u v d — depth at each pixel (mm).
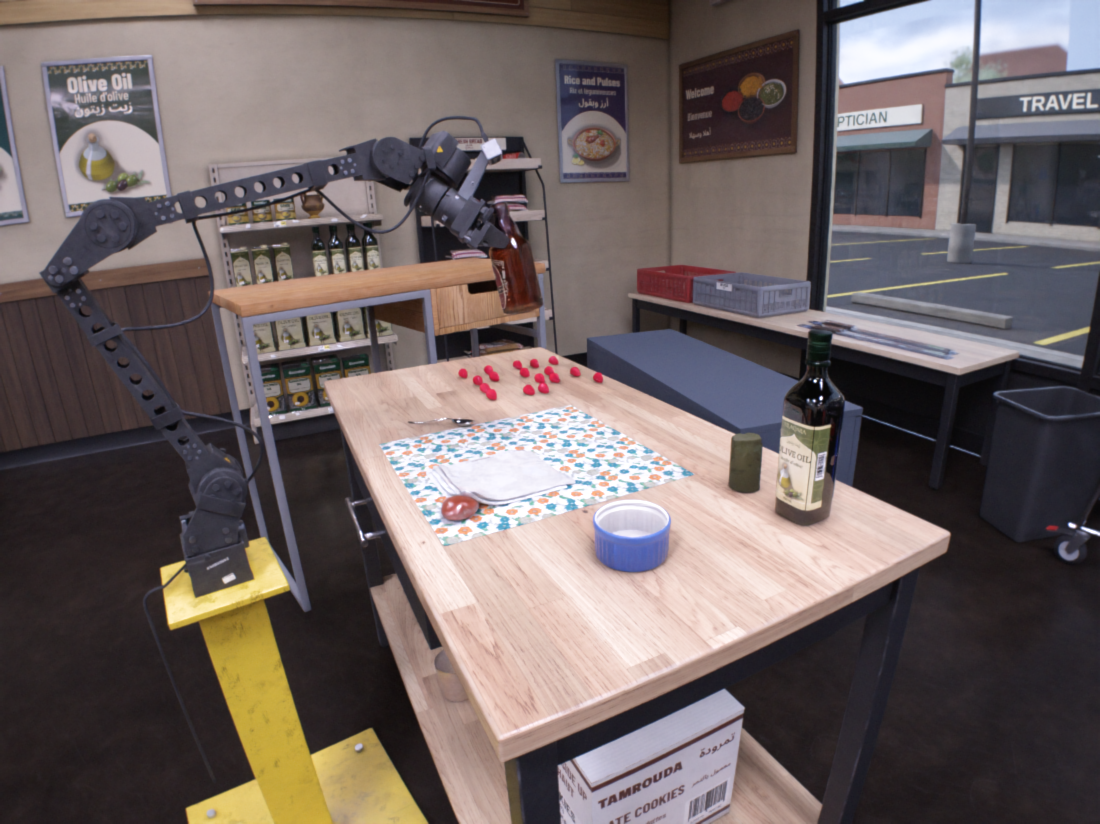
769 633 579
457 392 1348
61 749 1302
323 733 1405
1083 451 1888
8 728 1346
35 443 3092
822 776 1225
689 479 887
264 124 3226
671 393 1599
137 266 3114
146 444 3352
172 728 1399
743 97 3655
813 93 3193
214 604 839
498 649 561
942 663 1506
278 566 935
